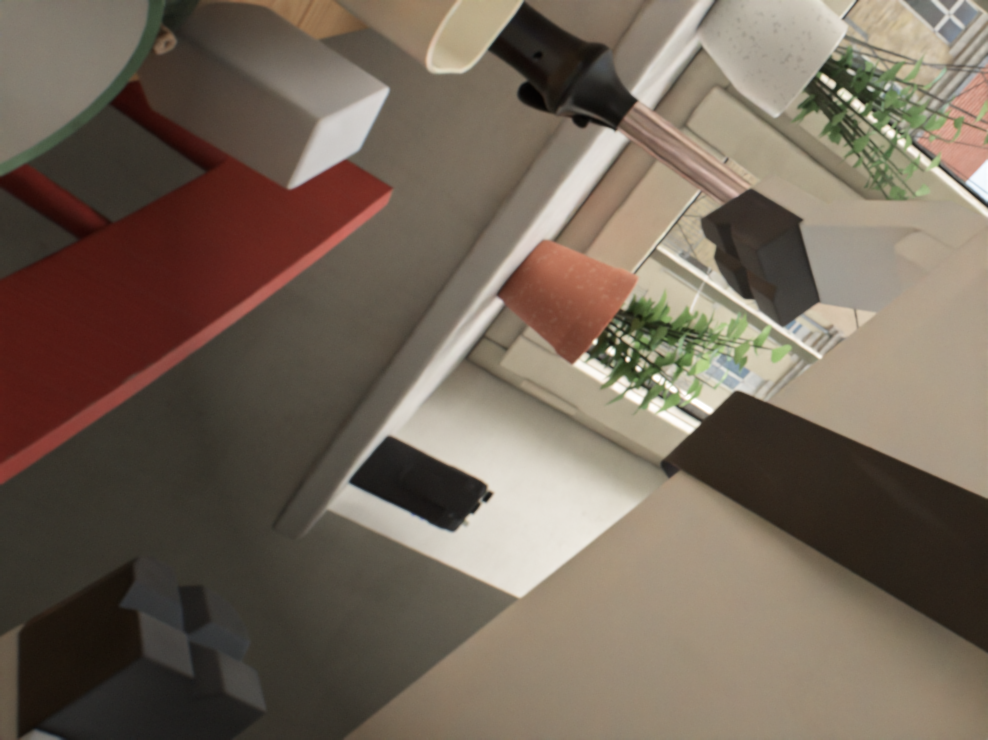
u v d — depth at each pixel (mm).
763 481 65
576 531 907
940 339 78
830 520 59
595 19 553
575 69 451
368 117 337
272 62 302
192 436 687
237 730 80
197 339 324
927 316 81
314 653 816
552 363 963
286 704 848
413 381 648
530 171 575
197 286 332
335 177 402
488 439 916
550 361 962
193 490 713
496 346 972
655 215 885
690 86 844
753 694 54
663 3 528
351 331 651
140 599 77
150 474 702
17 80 171
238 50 295
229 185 366
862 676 54
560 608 60
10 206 585
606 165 818
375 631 808
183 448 692
